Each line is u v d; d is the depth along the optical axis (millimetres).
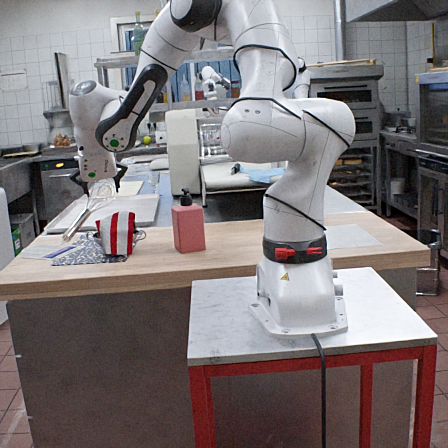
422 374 875
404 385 1552
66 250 1670
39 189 6153
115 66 3343
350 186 6372
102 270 1450
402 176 6384
